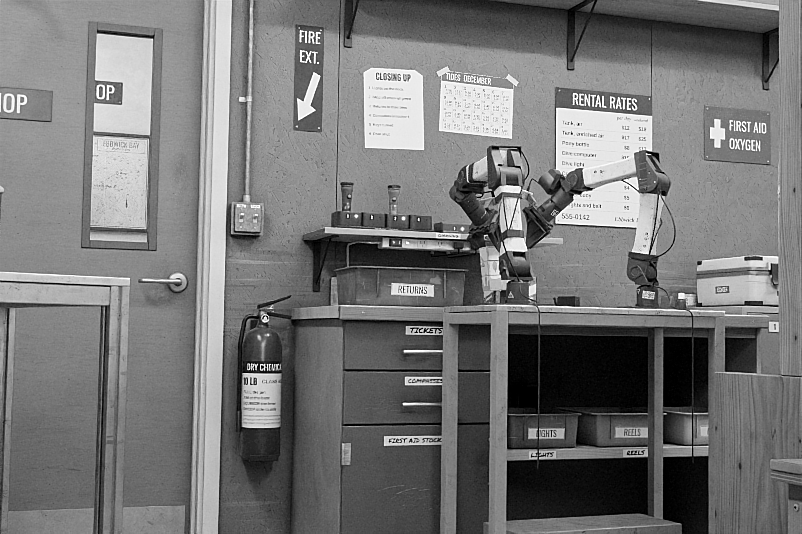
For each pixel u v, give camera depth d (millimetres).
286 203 3842
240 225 3736
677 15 4282
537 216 3568
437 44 4055
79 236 3688
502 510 2945
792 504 2094
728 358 3892
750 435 2308
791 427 2189
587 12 4262
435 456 3338
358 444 3263
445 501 3202
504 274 3169
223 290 3739
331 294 3839
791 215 2212
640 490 4212
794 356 2188
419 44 4032
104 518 2165
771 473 2110
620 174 3404
